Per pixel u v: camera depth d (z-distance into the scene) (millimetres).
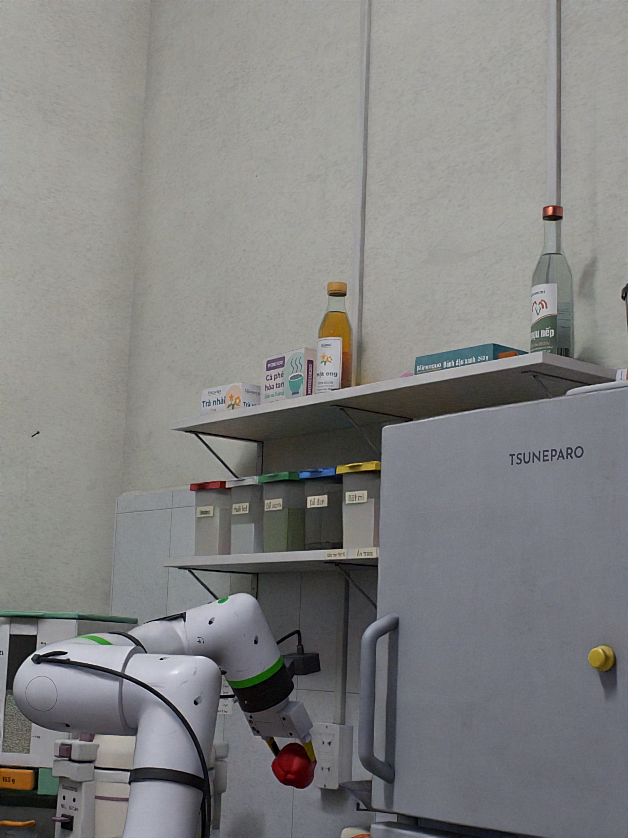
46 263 3390
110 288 3501
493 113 2584
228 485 2774
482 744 1477
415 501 1618
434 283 2649
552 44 2468
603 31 2393
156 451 3350
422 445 1620
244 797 2878
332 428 2780
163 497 3275
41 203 3398
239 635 2263
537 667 1432
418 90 2762
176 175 3450
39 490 3311
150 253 3498
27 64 3414
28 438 3307
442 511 1575
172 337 3362
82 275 3452
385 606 1640
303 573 2824
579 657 1391
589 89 2402
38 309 3362
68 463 3370
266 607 2906
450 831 1581
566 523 1428
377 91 2865
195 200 3364
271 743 2396
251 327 3106
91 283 3466
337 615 2703
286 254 3039
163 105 3548
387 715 1611
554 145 2432
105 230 3510
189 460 3231
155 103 3581
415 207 2722
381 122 2841
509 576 1480
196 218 3349
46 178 3415
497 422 1524
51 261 3399
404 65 2807
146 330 3462
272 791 2809
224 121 3310
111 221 3524
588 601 1391
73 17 3515
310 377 2697
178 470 3262
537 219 2459
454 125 2664
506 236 2514
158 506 3287
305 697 2767
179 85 3498
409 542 1618
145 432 3401
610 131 2351
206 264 3287
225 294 3206
